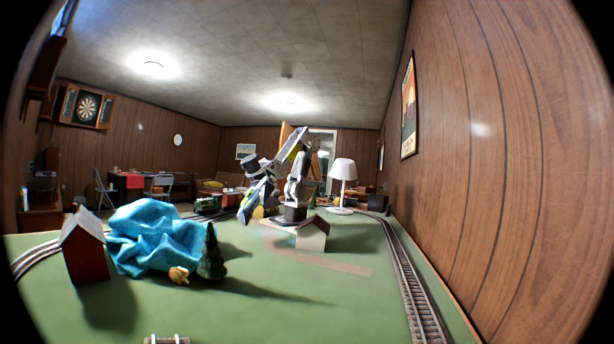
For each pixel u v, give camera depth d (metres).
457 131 0.458
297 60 1.760
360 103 2.768
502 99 0.229
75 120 1.340
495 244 0.236
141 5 0.628
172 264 0.303
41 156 0.569
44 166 0.635
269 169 0.699
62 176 1.209
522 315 0.101
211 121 4.657
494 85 0.247
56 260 0.113
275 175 0.738
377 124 3.732
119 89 1.981
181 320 0.196
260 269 0.427
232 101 3.109
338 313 0.289
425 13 0.576
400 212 1.222
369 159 4.196
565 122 0.079
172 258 0.307
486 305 0.199
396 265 0.490
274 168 0.720
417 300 0.307
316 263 0.499
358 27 1.156
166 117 3.384
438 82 0.590
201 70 1.917
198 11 0.927
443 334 0.188
